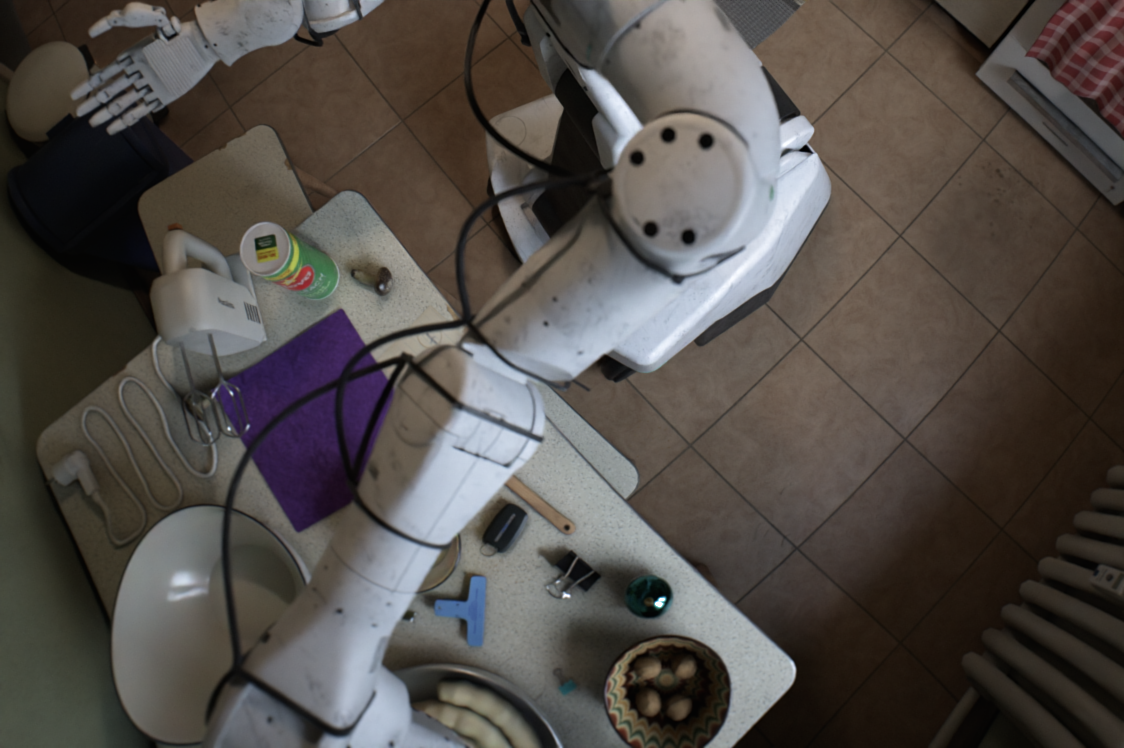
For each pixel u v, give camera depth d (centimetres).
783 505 152.1
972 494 150.6
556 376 60.1
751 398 163.8
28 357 106.6
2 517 80.2
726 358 168.1
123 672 71.0
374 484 54.2
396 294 103.7
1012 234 179.4
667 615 83.5
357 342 100.2
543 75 106.2
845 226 181.8
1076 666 99.2
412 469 53.3
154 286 85.4
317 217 108.5
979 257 177.1
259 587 83.2
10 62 200.5
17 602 75.0
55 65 158.9
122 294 159.7
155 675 73.0
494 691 77.2
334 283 103.0
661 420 161.8
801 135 144.8
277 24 85.9
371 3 91.3
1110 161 167.2
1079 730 100.7
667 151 52.8
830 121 194.1
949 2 193.9
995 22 184.0
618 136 86.0
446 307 103.0
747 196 50.5
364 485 54.9
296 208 139.0
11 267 120.5
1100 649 108.1
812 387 164.5
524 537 88.5
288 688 46.3
